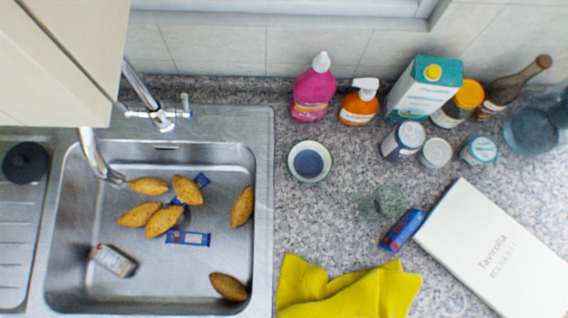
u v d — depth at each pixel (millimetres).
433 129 842
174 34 670
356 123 818
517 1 573
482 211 765
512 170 820
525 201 801
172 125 815
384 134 834
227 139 817
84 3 198
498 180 813
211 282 865
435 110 760
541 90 828
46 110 209
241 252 918
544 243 777
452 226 754
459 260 736
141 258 907
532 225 787
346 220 778
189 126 823
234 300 844
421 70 665
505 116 856
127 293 883
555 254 771
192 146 838
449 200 769
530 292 724
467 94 738
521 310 715
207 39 684
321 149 787
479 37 666
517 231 757
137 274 896
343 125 837
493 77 807
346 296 699
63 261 792
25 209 767
